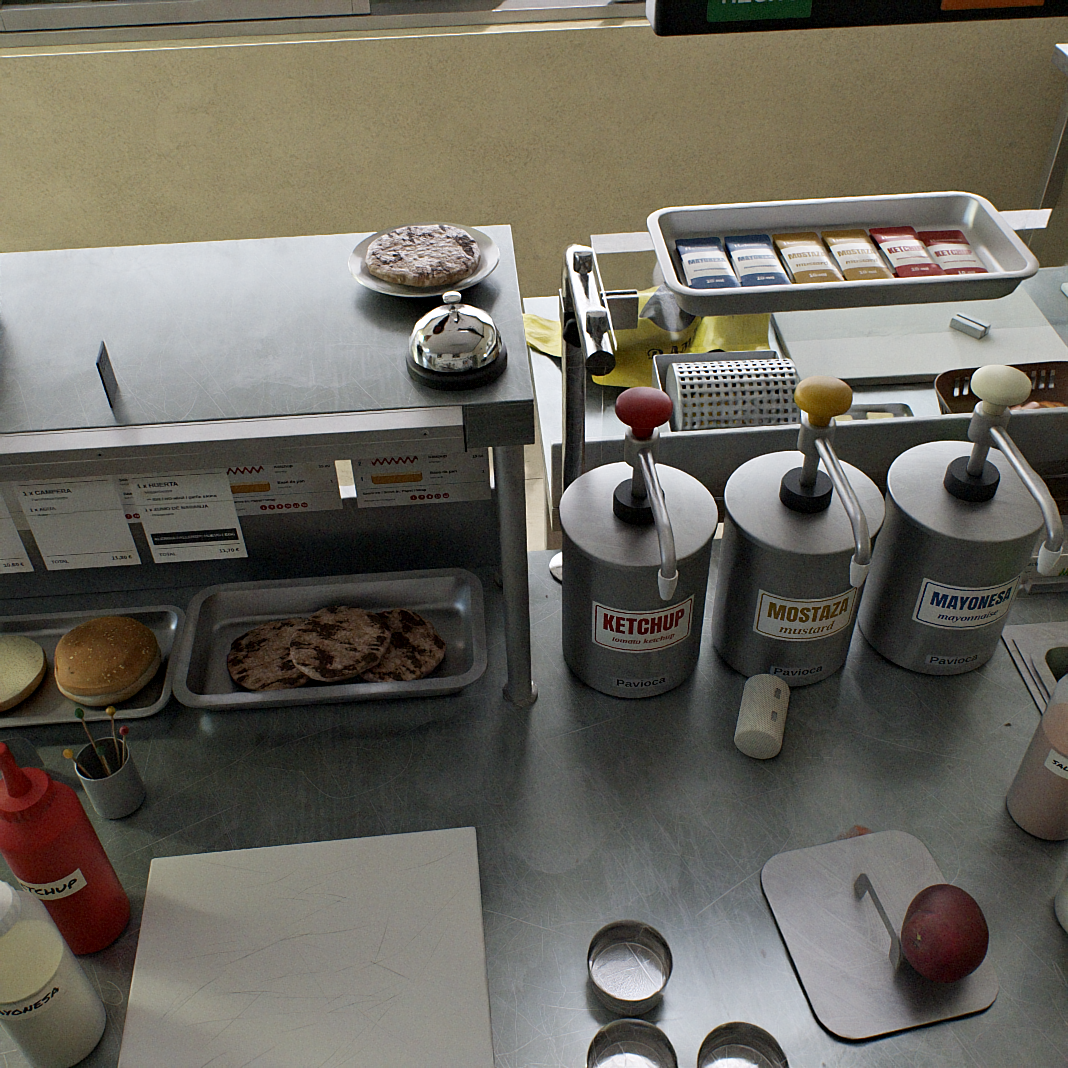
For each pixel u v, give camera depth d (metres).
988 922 1.000
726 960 0.980
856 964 0.968
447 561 1.338
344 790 1.118
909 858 1.041
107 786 1.063
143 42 2.557
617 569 1.070
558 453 1.365
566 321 1.081
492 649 1.251
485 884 1.039
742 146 2.775
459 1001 0.943
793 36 2.607
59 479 0.923
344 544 1.307
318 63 2.568
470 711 1.187
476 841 1.058
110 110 2.604
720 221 0.994
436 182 2.778
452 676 1.222
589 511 1.112
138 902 1.033
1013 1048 0.919
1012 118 2.779
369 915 1.002
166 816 1.100
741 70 2.651
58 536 0.963
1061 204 2.946
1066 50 2.530
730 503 1.119
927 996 0.946
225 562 1.312
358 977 0.960
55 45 2.555
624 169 2.792
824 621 1.134
